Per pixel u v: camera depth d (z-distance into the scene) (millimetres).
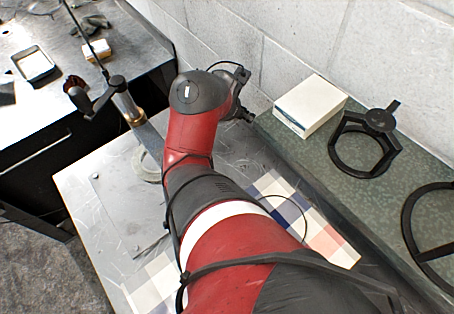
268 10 623
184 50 1180
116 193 909
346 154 489
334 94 521
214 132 469
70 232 1701
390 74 466
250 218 192
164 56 1295
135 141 1035
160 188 913
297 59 637
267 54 719
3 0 1658
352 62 517
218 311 113
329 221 841
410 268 388
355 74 526
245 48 788
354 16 461
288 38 622
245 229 176
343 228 828
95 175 943
